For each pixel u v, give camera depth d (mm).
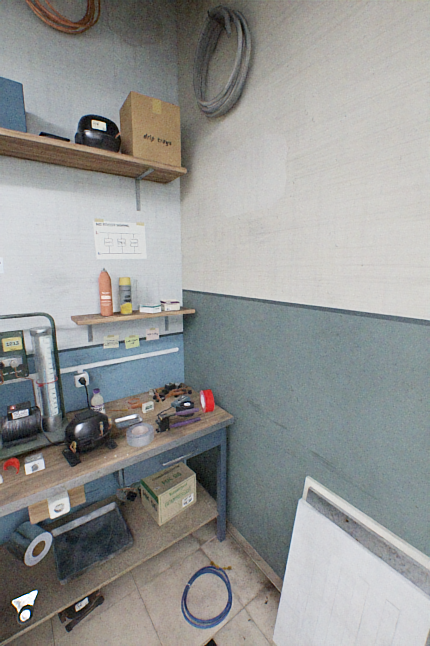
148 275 1788
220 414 1608
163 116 1448
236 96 1265
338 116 942
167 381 1991
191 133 1648
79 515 1686
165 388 1849
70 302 1547
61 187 1437
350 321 994
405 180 807
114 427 1473
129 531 1537
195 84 1403
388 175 842
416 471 870
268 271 1282
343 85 915
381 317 907
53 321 1417
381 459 956
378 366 932
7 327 1394
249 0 1185
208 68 1457
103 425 1246
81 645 1235
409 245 819
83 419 1218
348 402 1034
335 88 937
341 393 1054
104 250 1608
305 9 986
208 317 1721
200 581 1513
